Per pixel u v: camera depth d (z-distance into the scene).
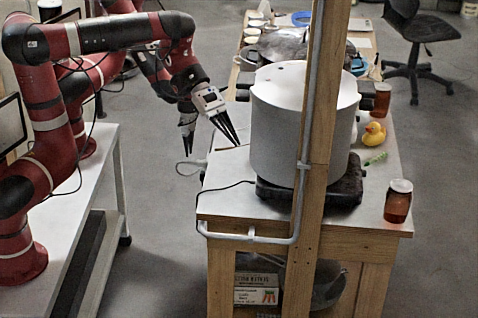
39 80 1.789
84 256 2.565
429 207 3.423
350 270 2.686
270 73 1.888
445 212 3.390
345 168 1.980
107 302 2.794
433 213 3.380
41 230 2.141
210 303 2.227
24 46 1.570
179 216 3.303
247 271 2.499
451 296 2.880
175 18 1.688
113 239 2.829
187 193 3.469
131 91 4.431
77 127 2.458
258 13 3.047
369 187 2.088
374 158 2.204
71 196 2.301
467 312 2.802
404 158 3.816
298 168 1.754
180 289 2.871
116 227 2.877
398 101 4.413
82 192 2.323
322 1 1.487
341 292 2.414
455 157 3.840
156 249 3.088
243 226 1.992
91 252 2.605
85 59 2.361
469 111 4.321
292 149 1.841
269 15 3.282
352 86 1.856
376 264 2.049
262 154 1.913
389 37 5.353
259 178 1.995
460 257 3.098
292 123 1.794
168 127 4.042
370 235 1.961
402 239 3.198
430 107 4.353
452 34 4.235
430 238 3.210
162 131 3.999
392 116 4.236
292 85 1.820
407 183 1.893
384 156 2.230
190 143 2.506
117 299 2.810
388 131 2.389
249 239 1.915
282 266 2.515
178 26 1.686
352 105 1.801
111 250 2.769
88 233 2.683
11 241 1.873
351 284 2.618
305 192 1.821
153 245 3.111
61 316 2.301
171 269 2.976
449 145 3.952
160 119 4.122
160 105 4.276
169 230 3.208
